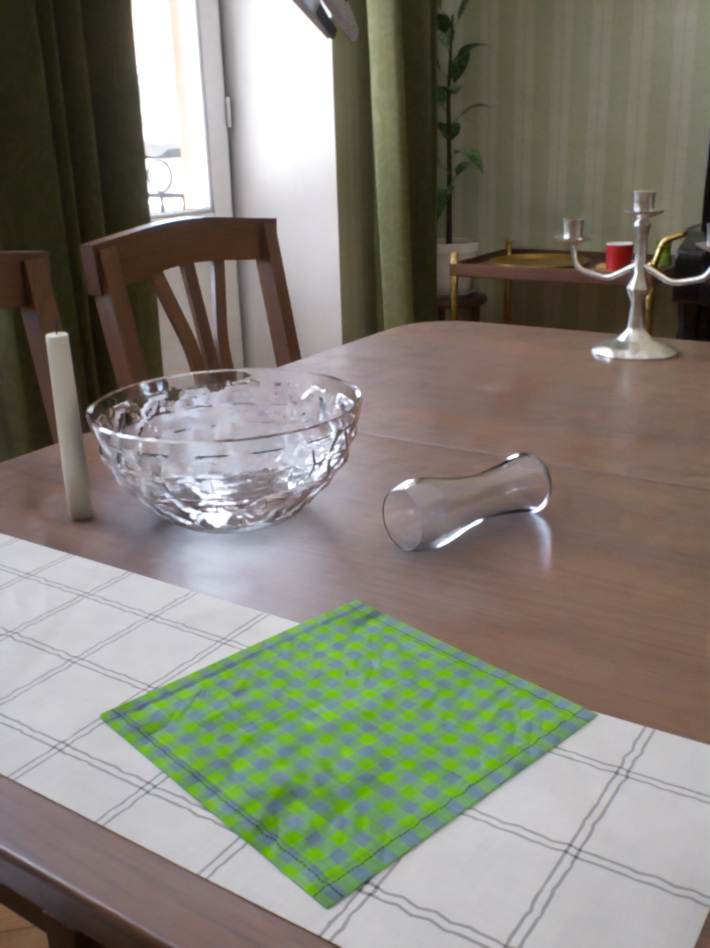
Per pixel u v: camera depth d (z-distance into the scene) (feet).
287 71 9.624
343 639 2.065
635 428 3.466
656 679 1.891
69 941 2.652
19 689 1.920
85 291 6.182
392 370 4.425
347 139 9.788
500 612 2.174
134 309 6.660
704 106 9.437
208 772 1.644
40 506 2.896
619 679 1.895
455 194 11.184
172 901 1.375
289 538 2.610
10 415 6.105
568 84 10.098
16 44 5.630
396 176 9.409
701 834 1.469
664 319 10.277
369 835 1.485
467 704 1.817
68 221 6.058
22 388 5.943
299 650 2.027
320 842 1.473
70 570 2.449
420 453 3.268
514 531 2.610
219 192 10.120
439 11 10.634
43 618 2.205
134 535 2.662
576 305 10.774
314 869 1.419
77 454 2.719
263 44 9.661
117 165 6.343
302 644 2.050
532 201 10.696
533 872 1.405
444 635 2.082
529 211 10.750
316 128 9.663
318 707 1.822
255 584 2.347
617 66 9.774
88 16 6.074
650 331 8.784
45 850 1.482
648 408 3.707
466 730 1.738
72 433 2.695
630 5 9.534
